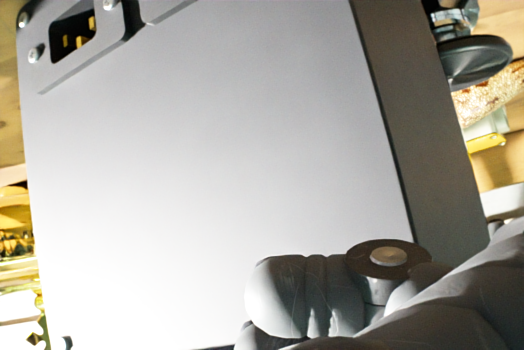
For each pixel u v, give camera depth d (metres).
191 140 0.159
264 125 0.145
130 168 0.171
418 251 0.094
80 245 0.183
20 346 0.774
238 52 0.151
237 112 0.150
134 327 0.167
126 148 0.173
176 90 0.163
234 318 0.147
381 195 0.127
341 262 0.093
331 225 0.133
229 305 0.148
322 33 0.138
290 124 0.141
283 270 0.093
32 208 0.199
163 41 0.167
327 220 0.134
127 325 0.169
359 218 0.130
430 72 0.176
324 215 0.135
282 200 0.141
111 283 0.173
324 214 0.135
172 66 0.164
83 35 0.209
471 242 0.159
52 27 0.197
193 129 0.158
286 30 0.143
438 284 0.052
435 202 0.140
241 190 0.148
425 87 0.165
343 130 0.133
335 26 0.136
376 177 0.128
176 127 0.162
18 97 0.304
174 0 0.162
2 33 0.236
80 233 0.183
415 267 0.088
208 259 0.153
